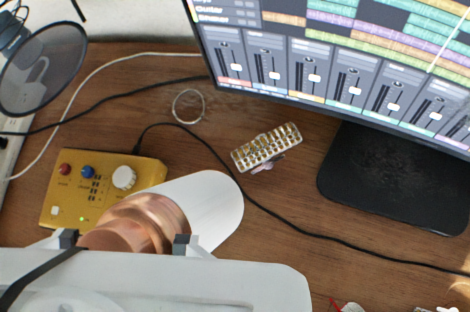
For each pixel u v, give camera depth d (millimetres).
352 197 578
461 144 437
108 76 538
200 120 562
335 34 284
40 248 178
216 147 567
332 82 375
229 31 301
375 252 598
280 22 278
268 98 449
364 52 304
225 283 178
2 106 328
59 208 497
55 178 493
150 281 165
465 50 257
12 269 144
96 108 540
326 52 317
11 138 488
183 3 255
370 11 241
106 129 546
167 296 160
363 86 368
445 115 380
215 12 269
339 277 595
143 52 541
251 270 192
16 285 119
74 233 206
